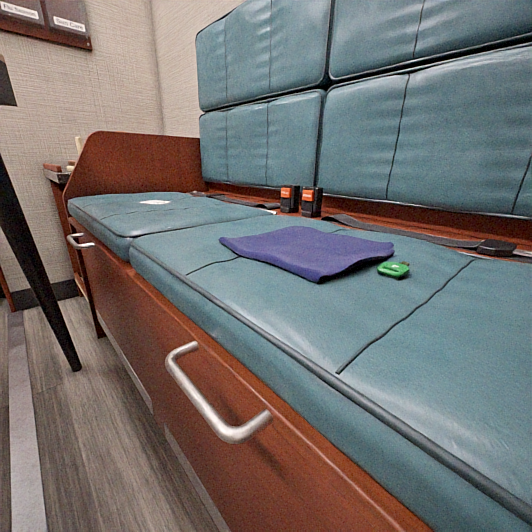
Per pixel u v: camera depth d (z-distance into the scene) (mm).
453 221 464
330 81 565
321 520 188
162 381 434
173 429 454
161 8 1011
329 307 198
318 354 157
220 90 794
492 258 325
